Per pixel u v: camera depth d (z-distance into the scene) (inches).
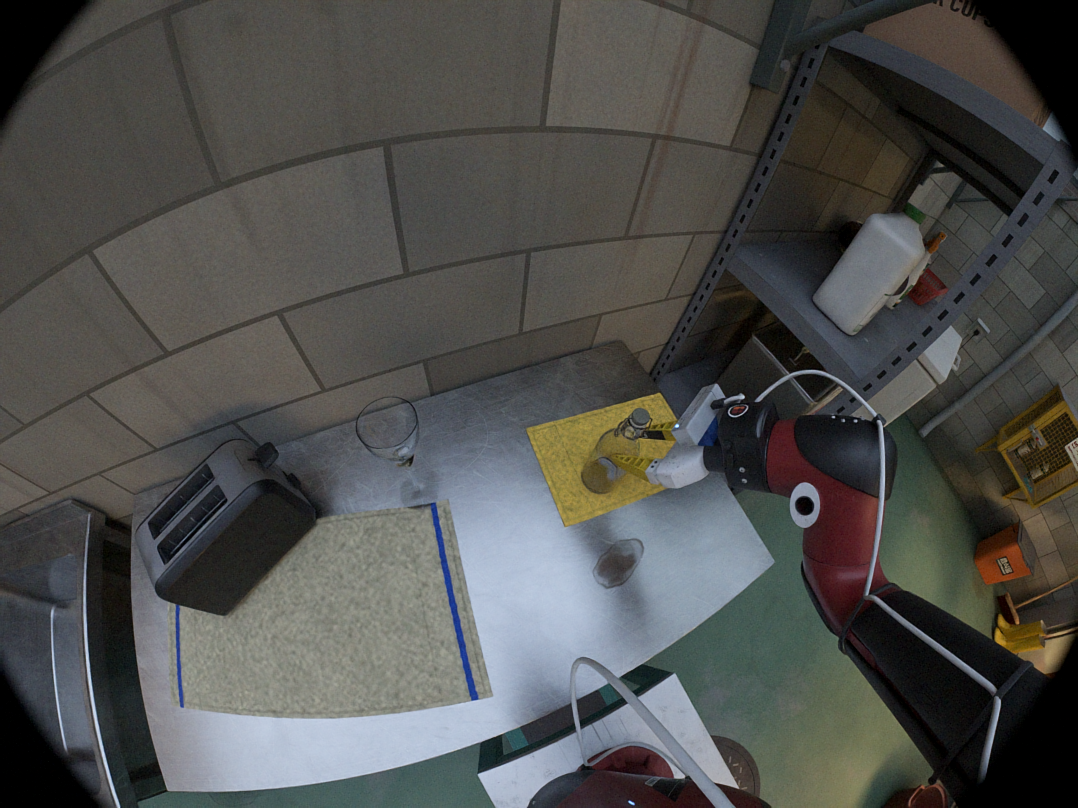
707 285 31.38
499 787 15.04
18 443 9.56
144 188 8.18
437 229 17.61
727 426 13.21
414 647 17.65
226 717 12.33
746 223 24.75
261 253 13.75
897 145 24.65
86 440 13.78
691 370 46.91
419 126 12.71
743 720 37.96
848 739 32.13
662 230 24.61
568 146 16.38
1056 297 27.82
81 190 6.18
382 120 11.78
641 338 36.84
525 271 22.83
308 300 17.21
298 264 15.29
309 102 9.72
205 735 11.03
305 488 22.77
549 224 20.41
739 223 25.39
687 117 16.80
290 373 20.44
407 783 30.92
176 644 13.98
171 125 7.19
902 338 24.74
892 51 8.30
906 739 28.27
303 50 7.92
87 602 12.79
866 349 22.17
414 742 14.23
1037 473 36.43
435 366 26.64
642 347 38.59
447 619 18.93
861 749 30.08
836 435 9.77
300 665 15.67
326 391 23.31
